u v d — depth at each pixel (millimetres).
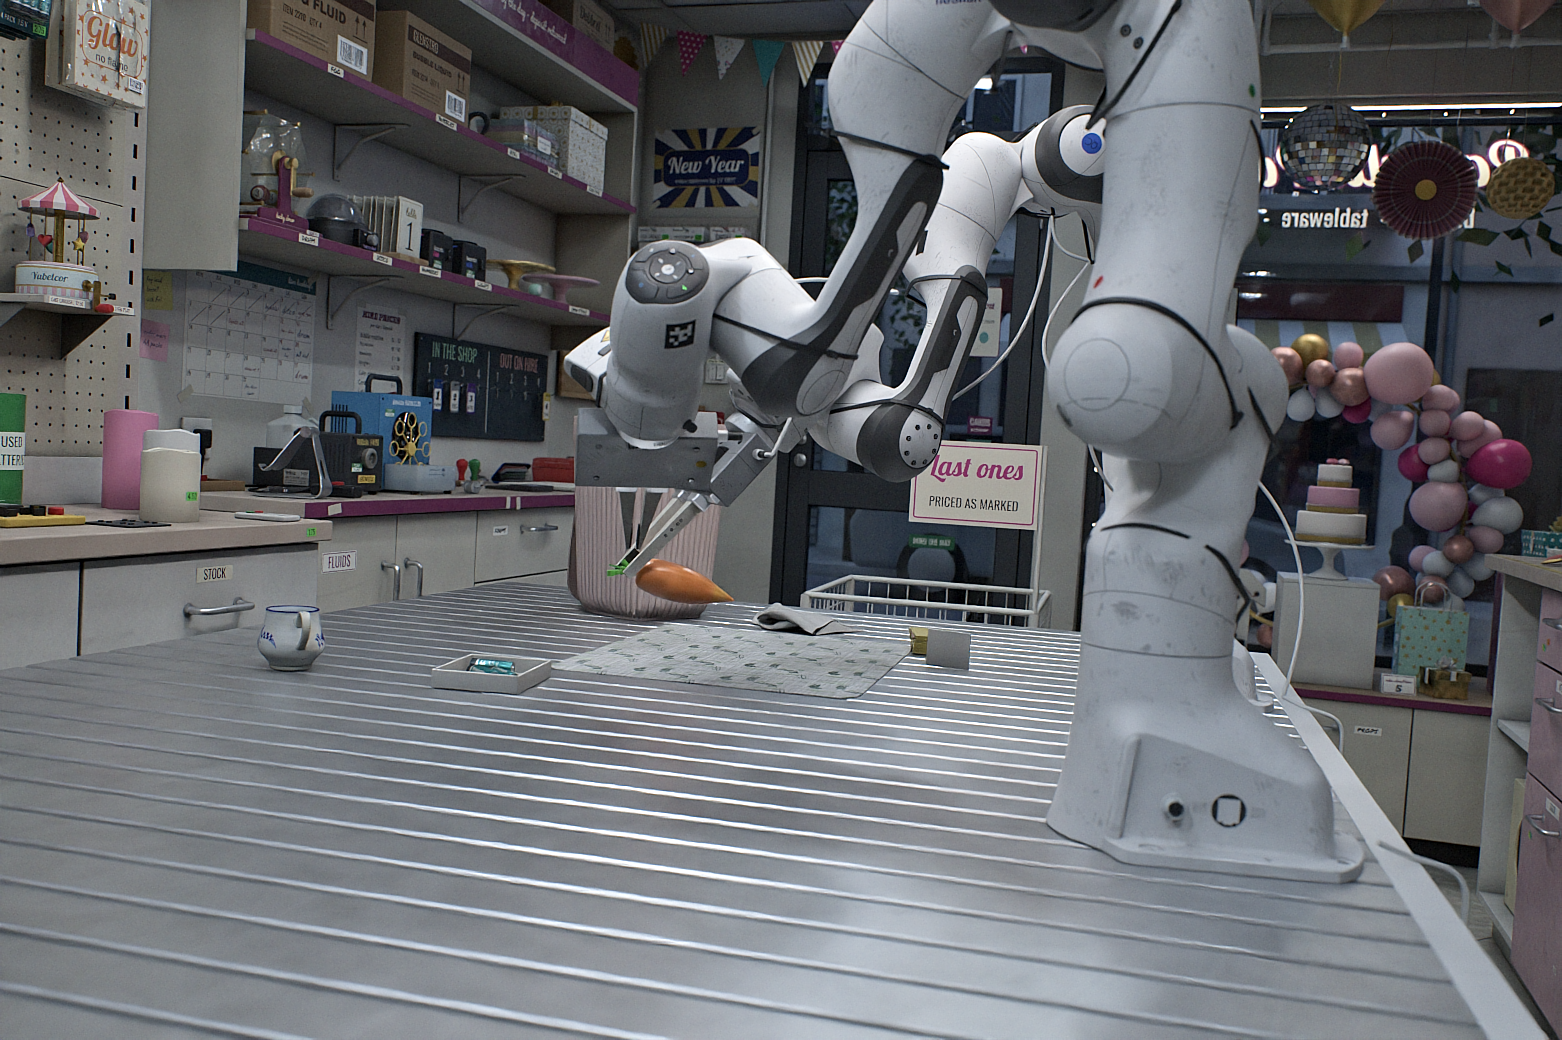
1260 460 1004
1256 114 968
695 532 2082
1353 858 947
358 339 3332
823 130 1125
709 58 4845
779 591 4829
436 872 841
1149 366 893
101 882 779
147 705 1259
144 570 1706
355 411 3005
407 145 3374
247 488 2852
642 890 820
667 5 4532
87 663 1450
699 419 1305
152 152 2569
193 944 696
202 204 2539
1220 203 948
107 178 2113
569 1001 652
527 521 3353
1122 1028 659
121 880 785
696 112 4866
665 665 1647
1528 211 3769
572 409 4539
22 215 1969
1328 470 3964
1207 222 945
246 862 829
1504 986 752
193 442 1958
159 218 2569
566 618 2035
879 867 894
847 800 1062
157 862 823
